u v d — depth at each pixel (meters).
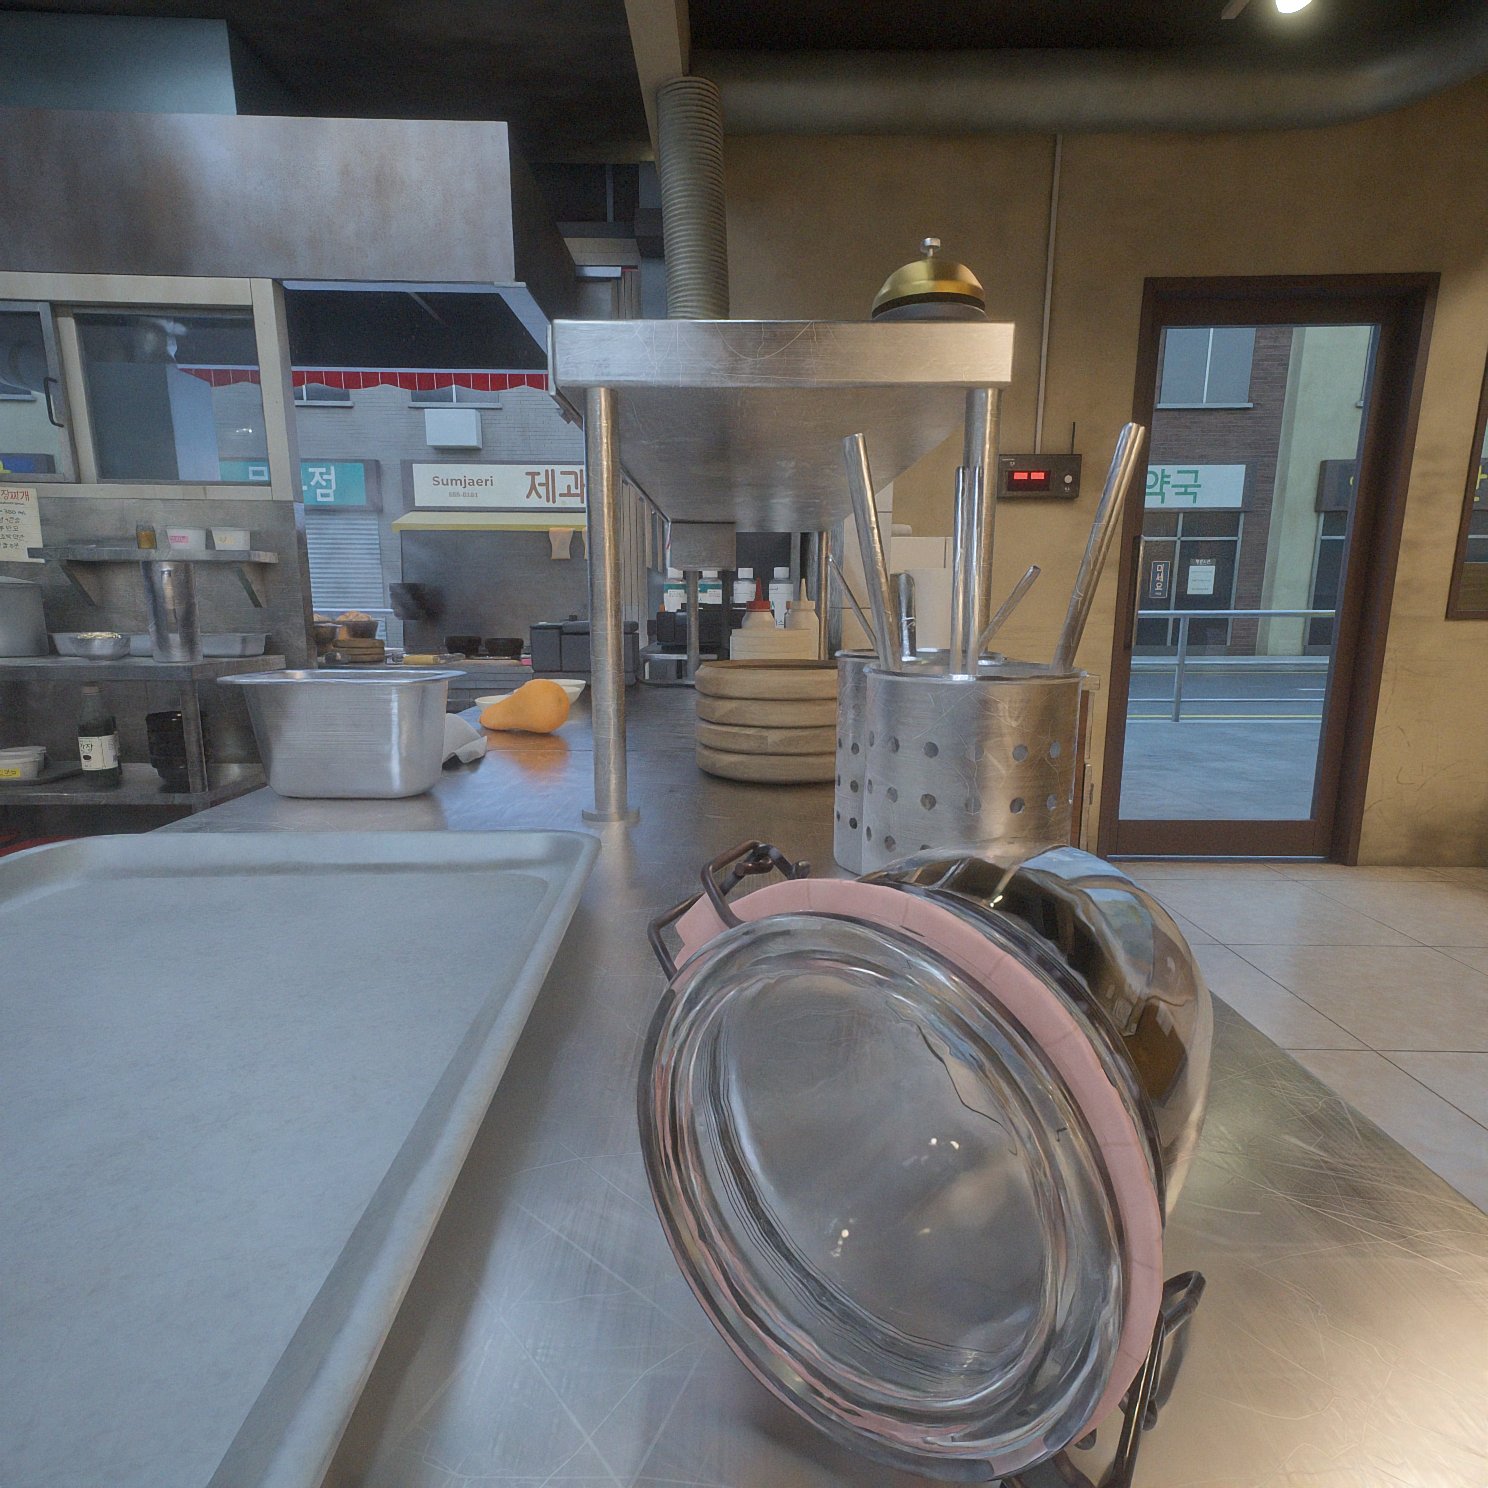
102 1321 0.190
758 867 0.188
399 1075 0.284
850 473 0.356
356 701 0.662
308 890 0.466
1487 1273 0.209
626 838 0.579
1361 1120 0.268
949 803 0.355
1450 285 2.973
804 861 0.187
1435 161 2.908
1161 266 2.956
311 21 2.451
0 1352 0.183
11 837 2.479
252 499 2.507
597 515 0.594
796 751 0.736
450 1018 0.323
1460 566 3.123
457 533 3.567
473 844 0.507
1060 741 0.357
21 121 2.342
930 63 2.616
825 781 0.760
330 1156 0.244
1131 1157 0.133
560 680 1.457
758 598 1.641
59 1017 0.326
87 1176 0.237
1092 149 2.894
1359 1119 0.269
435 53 2.575
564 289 3.083
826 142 2.886
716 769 0.767
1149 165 2.903
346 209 2.377
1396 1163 0.248
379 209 2.377
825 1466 0.161
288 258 2.398
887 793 0.376
